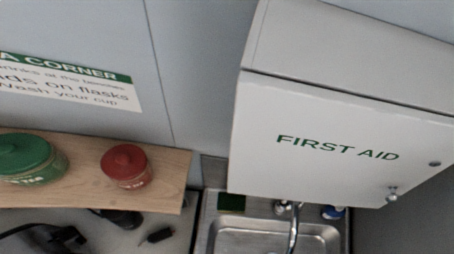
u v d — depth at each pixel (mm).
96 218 909
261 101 381
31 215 847
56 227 797
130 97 583
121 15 415
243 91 359
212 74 558
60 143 667
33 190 618
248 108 391
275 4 405
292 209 874
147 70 524
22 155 561
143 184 700
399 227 975
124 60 495
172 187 756
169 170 767
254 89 358
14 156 556
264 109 397
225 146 818
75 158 670
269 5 400
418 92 472
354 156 545
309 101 391
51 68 491
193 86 582
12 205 598
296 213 870
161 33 455
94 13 407
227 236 1155
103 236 901
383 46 474
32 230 733
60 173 633
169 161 776
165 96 598
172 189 754
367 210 1206
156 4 407
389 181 668
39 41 443
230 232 1167
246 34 485
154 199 723
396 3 470
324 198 744
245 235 1193
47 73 501
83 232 882
